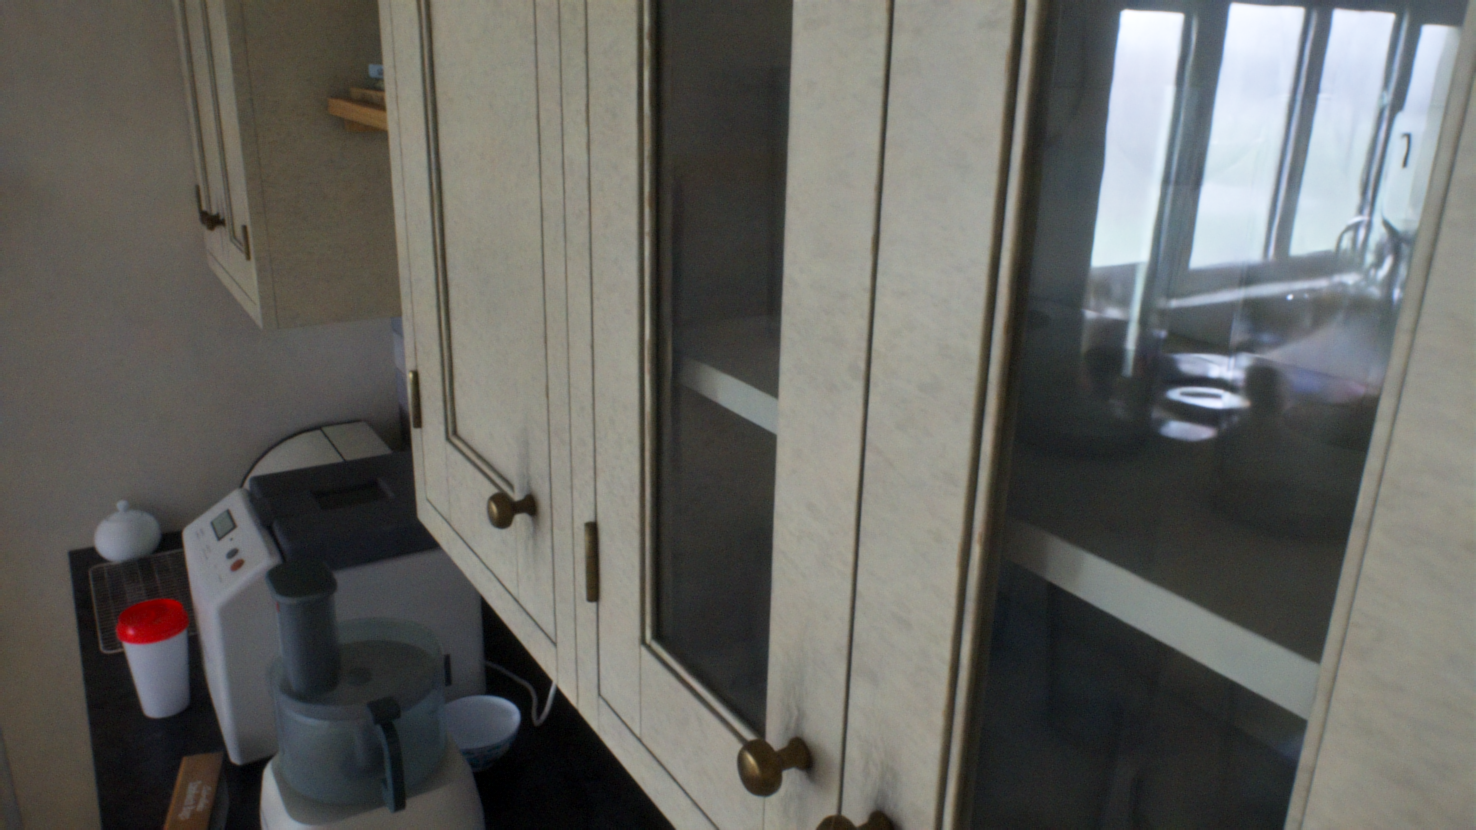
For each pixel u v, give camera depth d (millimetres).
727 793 555
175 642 1542
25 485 1993
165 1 1892
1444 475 238
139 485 2094
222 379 2117
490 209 740
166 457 2104
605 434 615
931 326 371
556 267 638
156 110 1931
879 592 419
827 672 459
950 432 371
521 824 1376
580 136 583
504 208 695
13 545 2011
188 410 2101
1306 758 280
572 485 672
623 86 533
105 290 1970
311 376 2203
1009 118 331
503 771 1474
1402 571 249
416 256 876
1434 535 242
